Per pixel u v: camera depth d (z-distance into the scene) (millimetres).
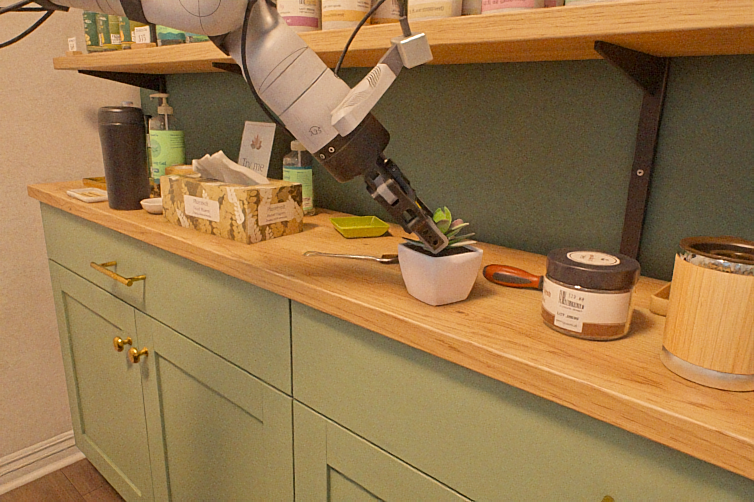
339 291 641
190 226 927
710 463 408
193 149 1447
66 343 1431
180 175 966
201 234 894
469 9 673
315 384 724
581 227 777
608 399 432
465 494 581
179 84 1433
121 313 1136
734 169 640
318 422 736
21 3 437
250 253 790
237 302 818
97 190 1236
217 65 937
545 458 505
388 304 603
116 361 1230
